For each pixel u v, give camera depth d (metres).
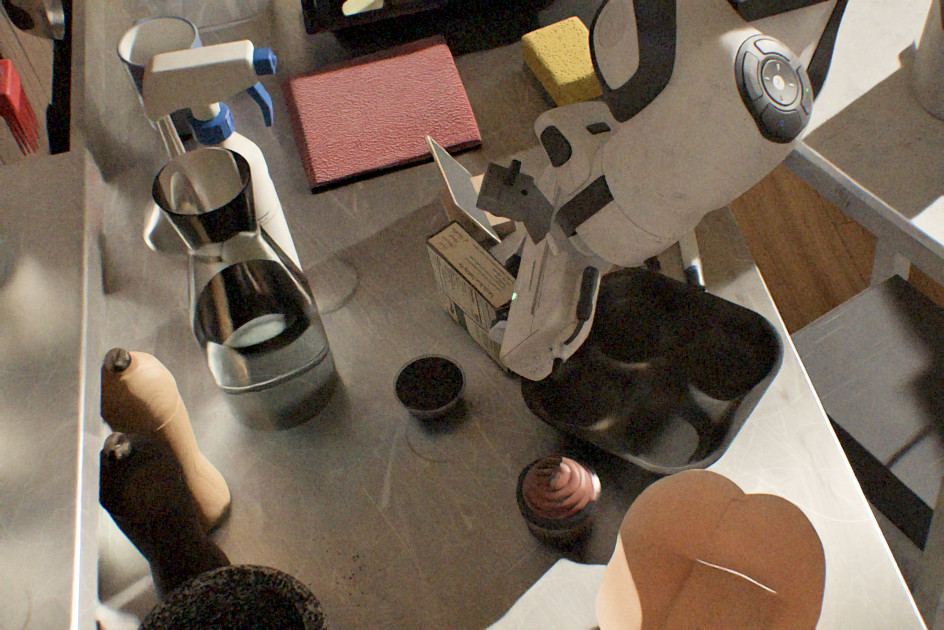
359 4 1.456
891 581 0.949
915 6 1.459
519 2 1.441
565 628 0.954
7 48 1.238
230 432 1.108
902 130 1.337
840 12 0.940
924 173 1.295
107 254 1.267
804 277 2.317
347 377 1.131
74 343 0.622
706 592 0.958
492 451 1.062
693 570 0.970
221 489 1.041
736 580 0.961
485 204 0.957
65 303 0.640
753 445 1.036
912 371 1.770
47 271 0.655
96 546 0.571
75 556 0.545
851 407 1.744
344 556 1.016
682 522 0.955
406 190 1.275
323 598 0.995
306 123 1.345
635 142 0.887
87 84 1.355
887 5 1.466
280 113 1.374
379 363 1.137
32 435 0.589
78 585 0.537
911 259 1.286
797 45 0.931
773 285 2.313
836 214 2.405
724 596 0.954
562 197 1.028
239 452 1.093
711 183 0.860
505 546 1.004
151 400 0.925
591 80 1.295
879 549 0.966
